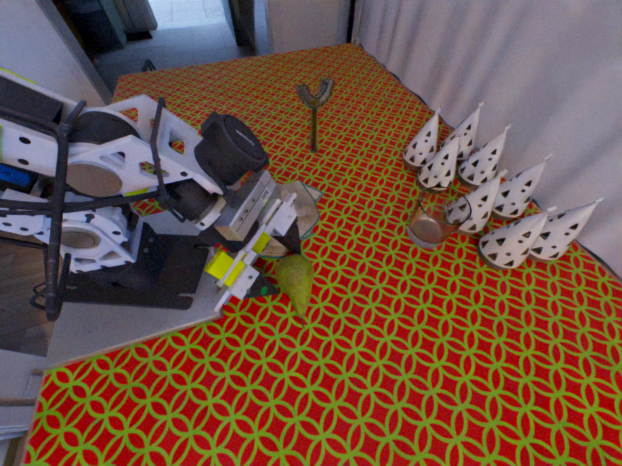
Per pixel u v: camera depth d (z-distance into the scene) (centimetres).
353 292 40.9
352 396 32.9
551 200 48.4
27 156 20.6
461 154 57.3
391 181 55.4
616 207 40.1
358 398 32.7
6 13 98.6
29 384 89.7
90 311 38.1
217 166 26.1
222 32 307.6
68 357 34.5
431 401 32.4
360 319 38.5
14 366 87.4
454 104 63.8
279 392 33.2
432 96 70.1
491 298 40.1
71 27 268.9
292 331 37.6
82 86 122.6
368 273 42.8
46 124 19.2
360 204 51.7
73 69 116.7
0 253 130.8
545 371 34.2
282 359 35.5
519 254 38.8
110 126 22.6
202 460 29.5
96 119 23.4
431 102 70.9
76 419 31.8
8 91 20.3
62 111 23.5
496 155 47.7
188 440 30.5
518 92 49.6
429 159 54.3
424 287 41.3
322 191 53.9
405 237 46.9
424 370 34.5
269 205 37.1
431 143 52.0
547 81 44.6
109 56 271.2
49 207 18.8
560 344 36.1
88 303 38.6
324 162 59.2
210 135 25.0
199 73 86.4
